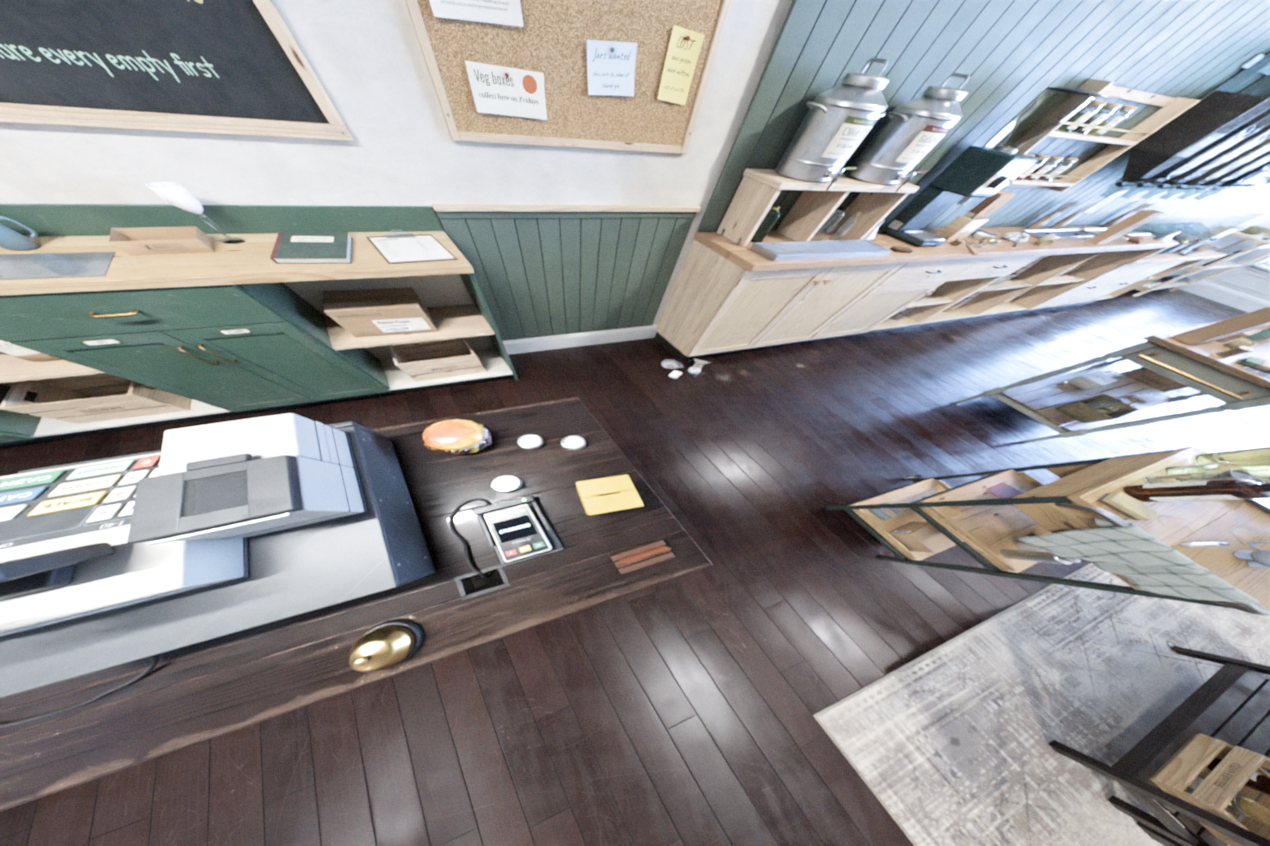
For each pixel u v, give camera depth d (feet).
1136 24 3.388
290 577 1.120
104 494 1.103
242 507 0.947
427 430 1.696
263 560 1.144
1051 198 6.035
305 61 2.231
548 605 1.434
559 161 3.304
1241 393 4.244
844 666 3.709
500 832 2.702
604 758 3.040
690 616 3.868
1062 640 4.123
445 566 1.490
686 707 3.335
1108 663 4.008
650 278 5.393
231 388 4.166
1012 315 10.120
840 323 6.981
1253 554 2.184
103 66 2.054
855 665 3.726
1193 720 3.303
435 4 2.137
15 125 2.205
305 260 2.936
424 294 4.455
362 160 2.880
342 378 4.567
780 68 2.958
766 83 3.045
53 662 0.928
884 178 3.937
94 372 3.409
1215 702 3.423
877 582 4.361
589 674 3.423
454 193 3.343
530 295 5.059
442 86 2.528
